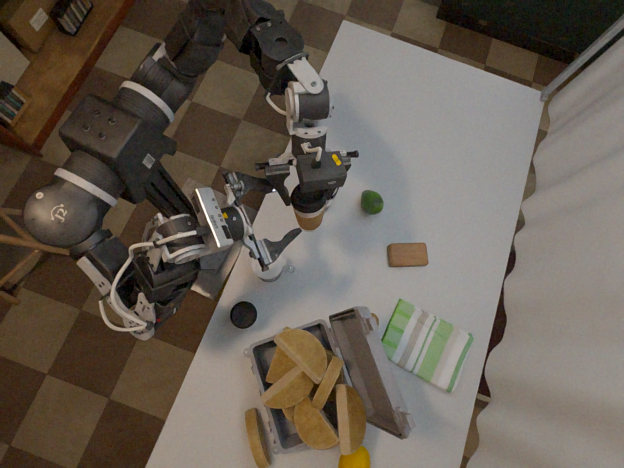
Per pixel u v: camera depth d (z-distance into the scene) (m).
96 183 0.597
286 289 1.009
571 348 0.755
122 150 0.586
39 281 1.703
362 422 0.813
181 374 1.643
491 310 1.034
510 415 0.864
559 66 2.226
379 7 2.246
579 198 0.898
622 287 0.667
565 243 0.882
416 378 0.973
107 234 0.622
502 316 1.334
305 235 1.052
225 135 1.956
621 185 0.777
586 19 1.963
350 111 1.166
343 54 1.219
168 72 0.654
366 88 1.192
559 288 0.829
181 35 0.596
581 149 0.966
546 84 2.185
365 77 1.202
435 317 0.999
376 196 1.016
